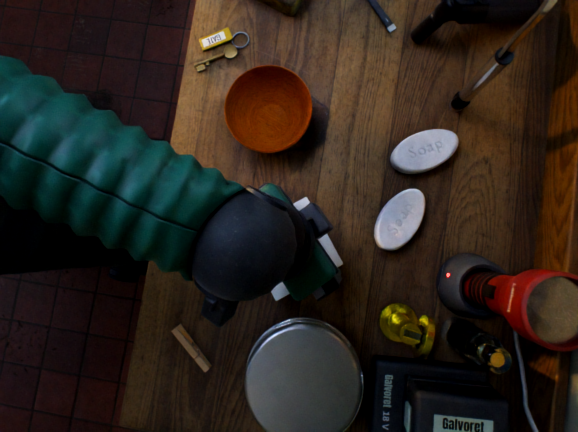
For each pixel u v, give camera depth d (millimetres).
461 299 468
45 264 746
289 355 455
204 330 533
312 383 451
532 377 483
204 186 208
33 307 1466
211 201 210
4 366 1452
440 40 552
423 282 524
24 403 1436
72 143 179
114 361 1432
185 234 206
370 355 519
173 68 1520
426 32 523
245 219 212
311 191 542
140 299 1449
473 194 531
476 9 489
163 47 1530
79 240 794
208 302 325
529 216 524
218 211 216
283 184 545
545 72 540
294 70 559
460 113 541
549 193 505
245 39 567
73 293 1462
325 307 528
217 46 568
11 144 171
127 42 1538
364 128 546
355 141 545
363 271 529
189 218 204
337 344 453
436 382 462
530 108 537
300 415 449
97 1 1561
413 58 552
